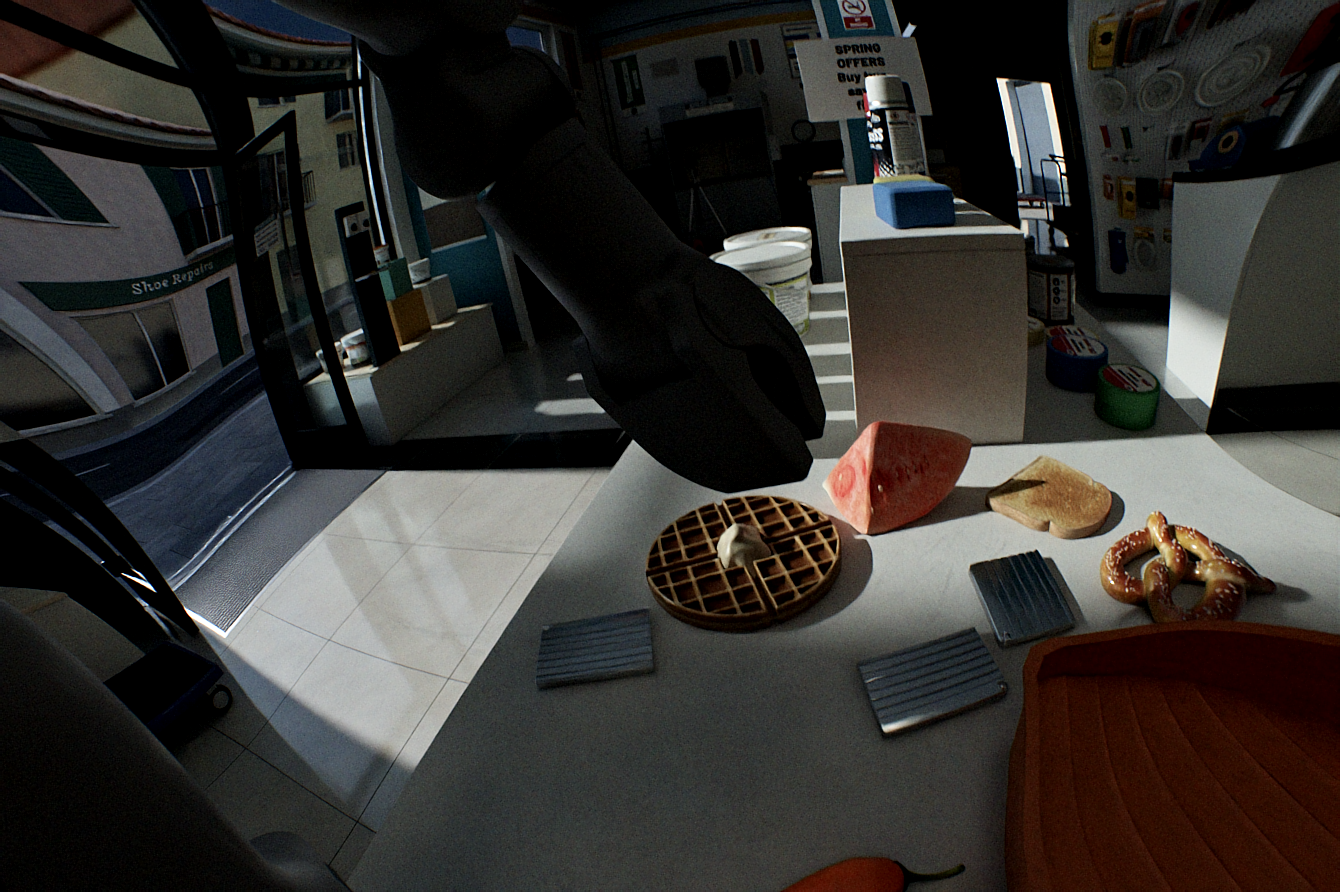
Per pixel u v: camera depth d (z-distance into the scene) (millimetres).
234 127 2350
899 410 633
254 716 1272
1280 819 184
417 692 1431
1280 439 1517
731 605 463
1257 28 2253
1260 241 1501
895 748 320
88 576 1748
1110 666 256
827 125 6960
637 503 657
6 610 98
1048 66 5498
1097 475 513
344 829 938
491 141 220
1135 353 2485
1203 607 292
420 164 234
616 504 663
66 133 1817
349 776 1108
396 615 1770
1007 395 589
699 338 257
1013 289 538
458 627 1683
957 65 6004
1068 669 267
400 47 193
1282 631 214
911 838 252
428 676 1491
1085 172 4927
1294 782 196
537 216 244
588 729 384
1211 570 315
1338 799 193
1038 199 7677
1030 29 5326
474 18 189
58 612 1313
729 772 333
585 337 302
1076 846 174
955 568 459
